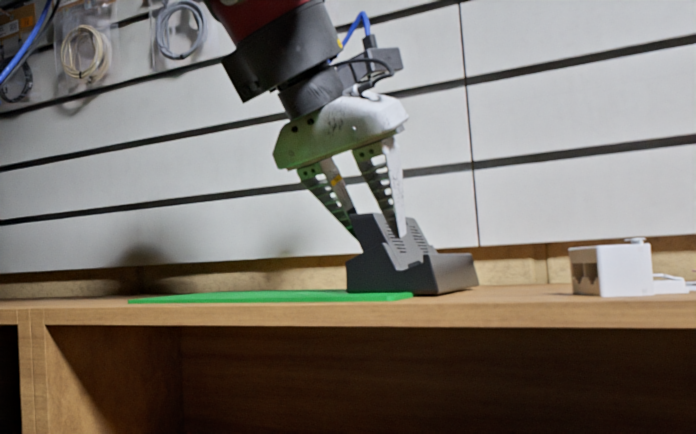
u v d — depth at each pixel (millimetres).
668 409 620
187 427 920
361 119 526
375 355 775
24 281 1134
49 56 1083
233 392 880
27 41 568
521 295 488
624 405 639
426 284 518
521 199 692
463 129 725
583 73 663
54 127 1074
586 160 660
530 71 700
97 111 1022
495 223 706
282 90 570
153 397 846
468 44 724
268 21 538
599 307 396
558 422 670
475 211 727
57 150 1069
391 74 501
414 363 750
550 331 675
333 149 564
